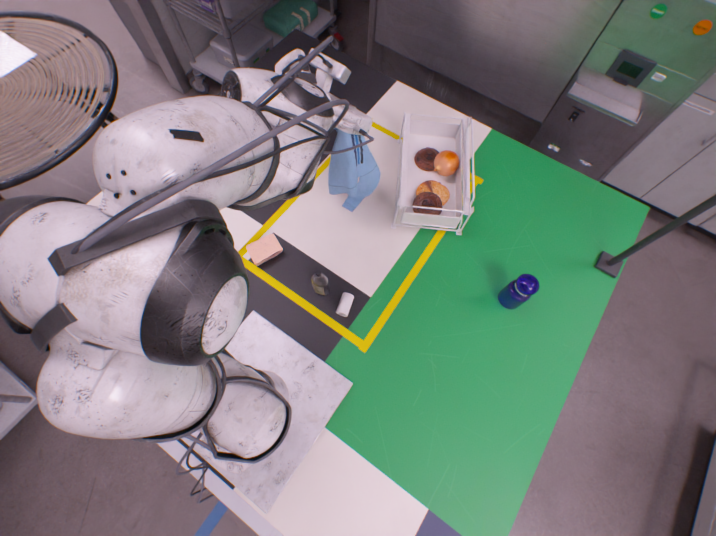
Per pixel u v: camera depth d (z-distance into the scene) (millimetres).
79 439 1678
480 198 1166
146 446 1672
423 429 894
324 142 615
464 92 1634
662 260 2112
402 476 854
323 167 1199
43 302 273
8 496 1588
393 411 909
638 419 1770
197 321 272
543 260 1084
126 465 1641
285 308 1007
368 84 1354
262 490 821
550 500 1628
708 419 1779
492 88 1445
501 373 952
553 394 935
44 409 306
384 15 1479
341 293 1028
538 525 1590
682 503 1639
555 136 1436
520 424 905
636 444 1727
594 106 1197
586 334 999
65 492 1597
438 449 878
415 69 1693
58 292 270
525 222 1135
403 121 1172
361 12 2923
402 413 908
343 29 2838
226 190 347
